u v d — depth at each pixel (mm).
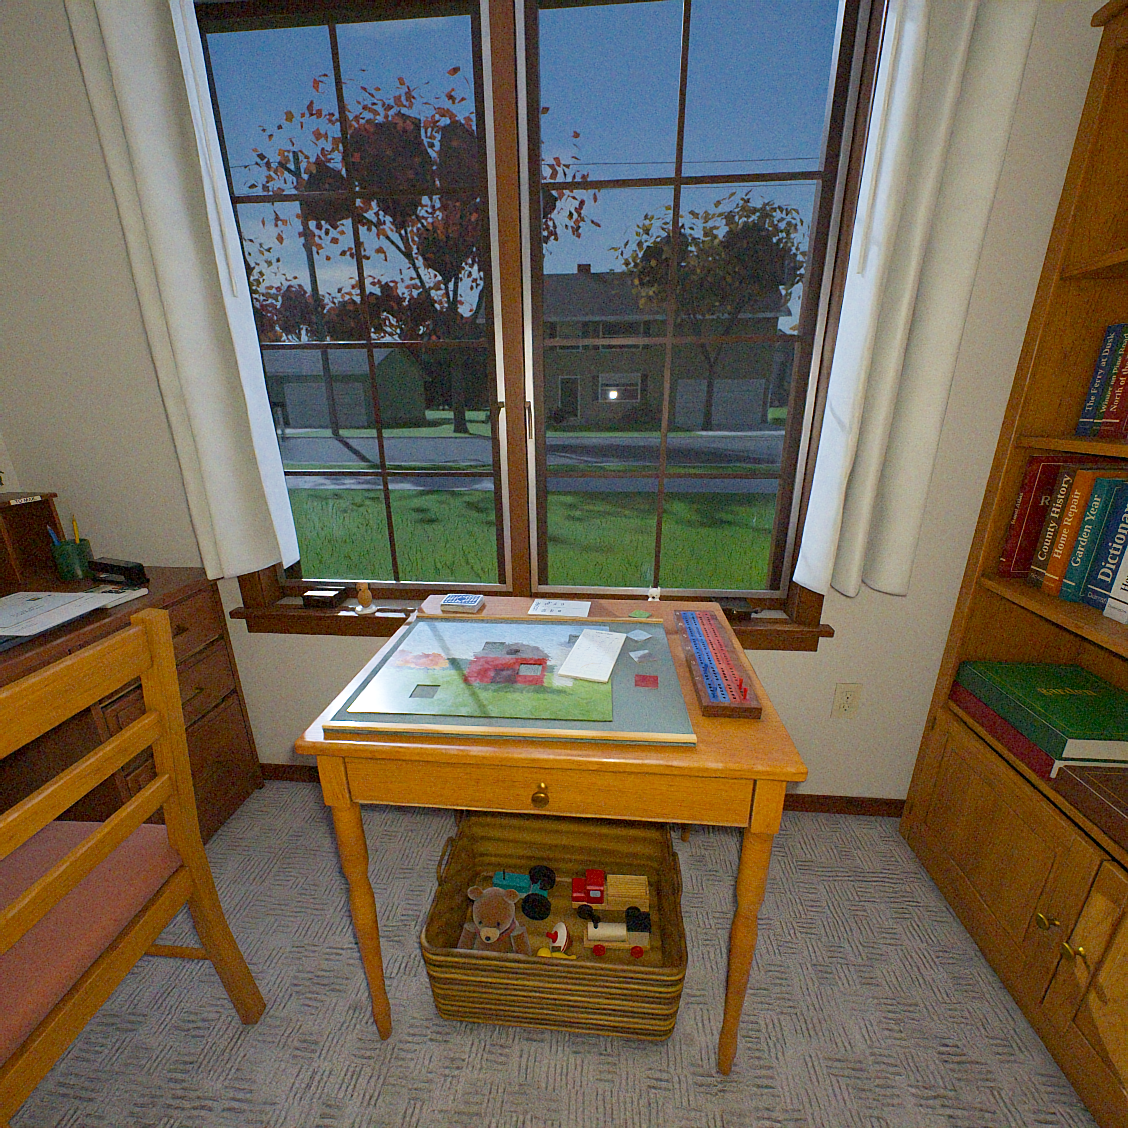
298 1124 871
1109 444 877
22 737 581
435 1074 935
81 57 927
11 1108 613
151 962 1126
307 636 1495
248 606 1462
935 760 1287
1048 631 1218
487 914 1029
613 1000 944
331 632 1467
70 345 1286
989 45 840
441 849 1406
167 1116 882
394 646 1009
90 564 1298
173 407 1124
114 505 1416
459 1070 940
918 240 897
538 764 712
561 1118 877
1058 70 959
